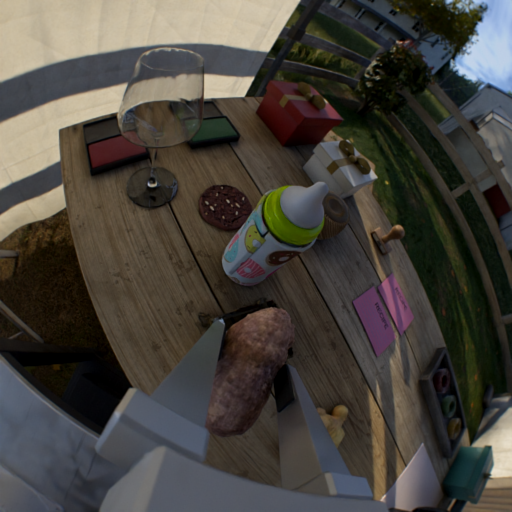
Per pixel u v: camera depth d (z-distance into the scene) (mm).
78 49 346
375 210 579
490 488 397
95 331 853
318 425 87
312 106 463
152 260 330
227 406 101
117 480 180
